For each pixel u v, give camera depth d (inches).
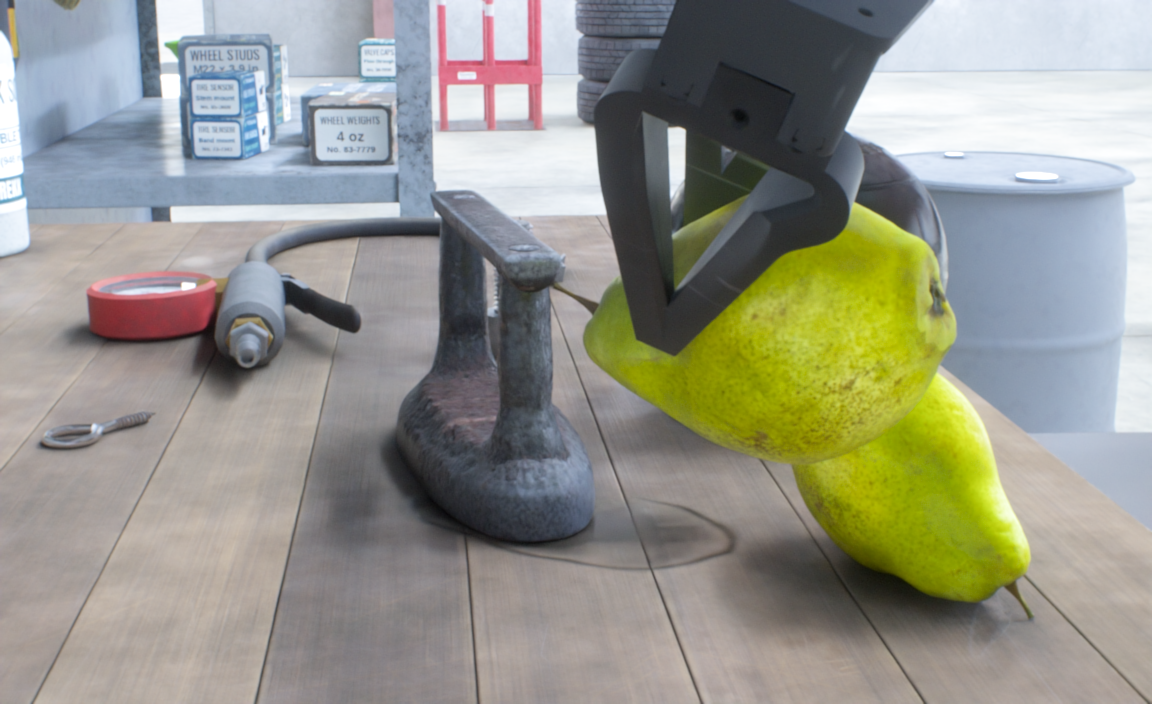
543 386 20.14
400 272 37.11
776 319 13.41
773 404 13.78
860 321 13.39
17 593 18.33
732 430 14.20
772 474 22.57
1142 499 29.11
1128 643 16.98
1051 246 97.60
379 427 24.82
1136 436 32.95
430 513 20.97
